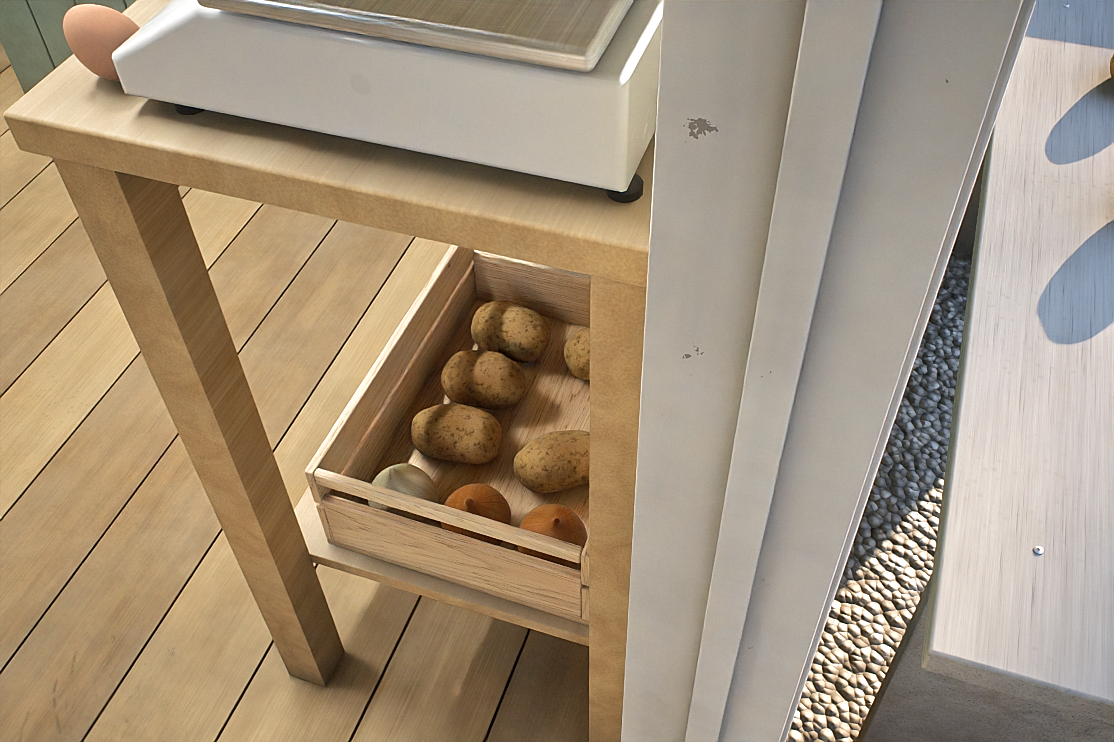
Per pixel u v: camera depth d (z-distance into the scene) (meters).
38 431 1.539
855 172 0.341
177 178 0.666
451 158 0.637
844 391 0.414
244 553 1.065
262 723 1.235
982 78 0.305
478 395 1.213
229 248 1.802
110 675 1.279
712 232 0.379
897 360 0.393
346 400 1.567
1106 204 1.153
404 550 1.089
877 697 1.118
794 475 0.461
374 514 1.060
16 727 1.238
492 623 1.317
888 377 0.401
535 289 1.319
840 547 0.487
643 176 0.621
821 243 0.351
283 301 1.712
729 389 0.435
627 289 0.619
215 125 0.665
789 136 0.326
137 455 1.506
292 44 0.590
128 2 1.834
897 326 0.382
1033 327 1.031
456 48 0.544
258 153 0.644
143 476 1.480
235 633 1.314
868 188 0.344
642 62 0.558
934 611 0.828
